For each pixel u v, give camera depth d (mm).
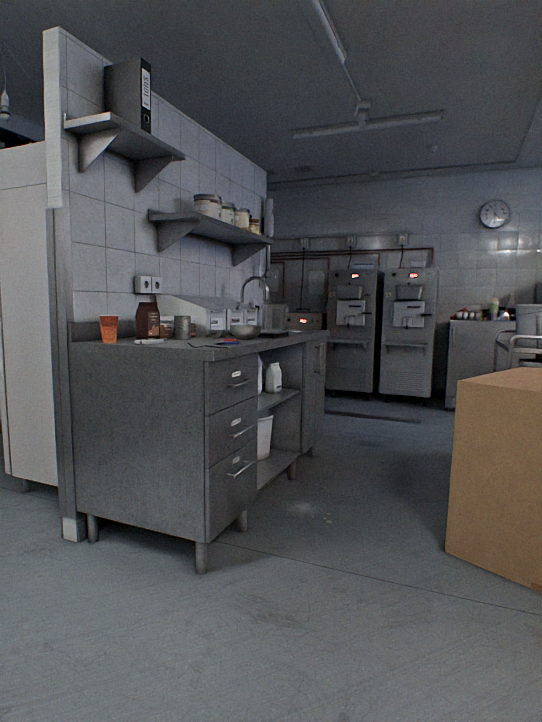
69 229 1828
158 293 2347
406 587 1692
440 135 3923
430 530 2135
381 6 2225
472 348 4435
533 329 2694
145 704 1167
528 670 1289
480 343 4402
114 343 1824
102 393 1823
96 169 1944
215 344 1806
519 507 1695
